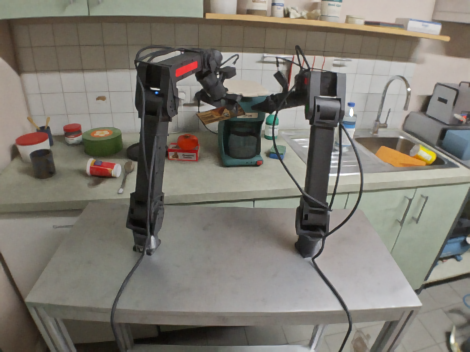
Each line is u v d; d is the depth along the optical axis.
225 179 1.149
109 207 0.909
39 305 0.592
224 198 1.083
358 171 1.264
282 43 1.459
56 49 1.268
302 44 1.480
